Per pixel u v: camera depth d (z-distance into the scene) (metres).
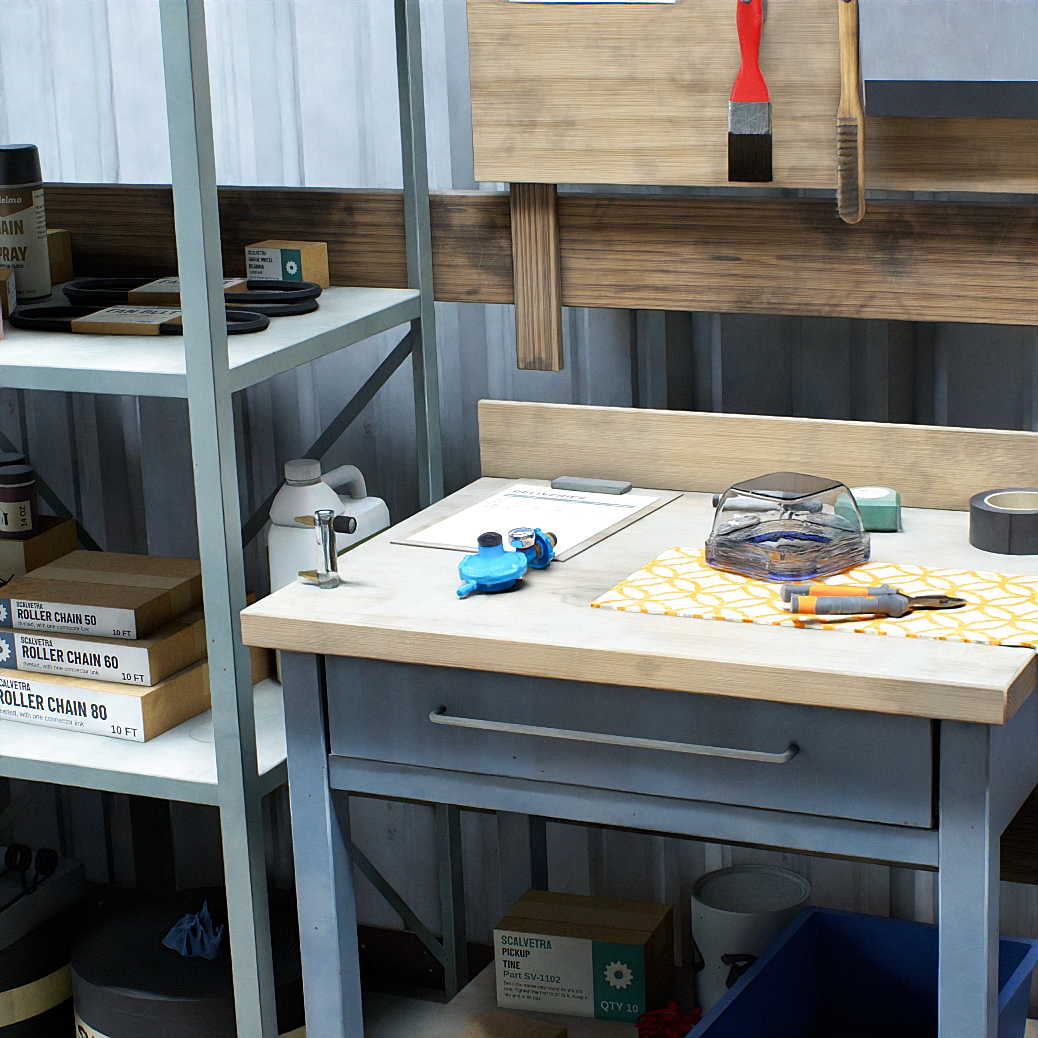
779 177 3.013
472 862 3.720
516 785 2.711
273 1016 3.013
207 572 2.856
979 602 2.660
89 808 3.994
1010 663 2.477
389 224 3.284
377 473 3.620
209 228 2.757
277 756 3.007
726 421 3.123
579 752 2.663
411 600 2.766
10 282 3.208
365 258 3.312
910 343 3.271
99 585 3.199
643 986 3.164
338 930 2.857
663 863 3.588
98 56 3.675
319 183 3.541
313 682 2.780
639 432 3.176
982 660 2.490
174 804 3.922
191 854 3.933
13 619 3.166
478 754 2.715
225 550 2.839
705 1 2.996
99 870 4.018
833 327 3.281
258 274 3.283
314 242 3.294
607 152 3.096
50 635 3.137
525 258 3.198
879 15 2.860
